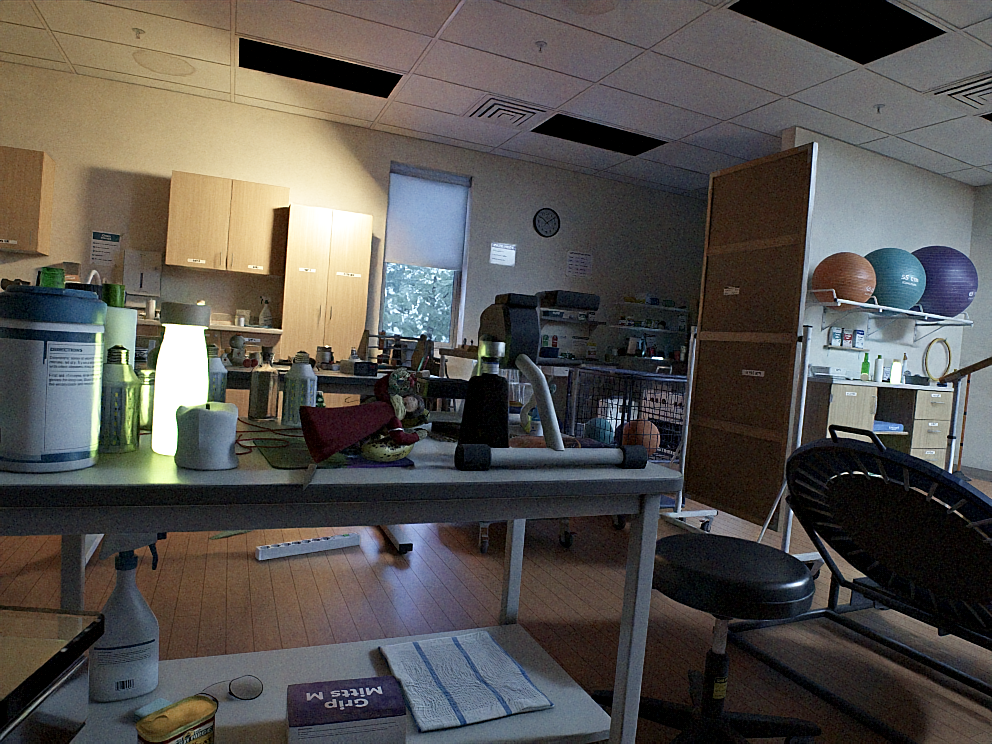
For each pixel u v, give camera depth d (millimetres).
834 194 5075
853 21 3276
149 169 5091
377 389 844
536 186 6523
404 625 1959
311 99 5136
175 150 5158
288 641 1788
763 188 2757
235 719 940
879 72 3825
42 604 1849
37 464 637
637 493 894
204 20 3855
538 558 2696
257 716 954
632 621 951
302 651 1169
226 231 5071
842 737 1497
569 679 1147
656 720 1407
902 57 3603
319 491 713
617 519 3224
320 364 2704
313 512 751
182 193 4917
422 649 1200
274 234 5223
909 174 5454
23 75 4674
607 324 6993
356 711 881
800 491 2066
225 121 5297
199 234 4991
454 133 5754
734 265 2901
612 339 7033
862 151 5182
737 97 4433
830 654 1953
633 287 7098
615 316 7028
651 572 957
